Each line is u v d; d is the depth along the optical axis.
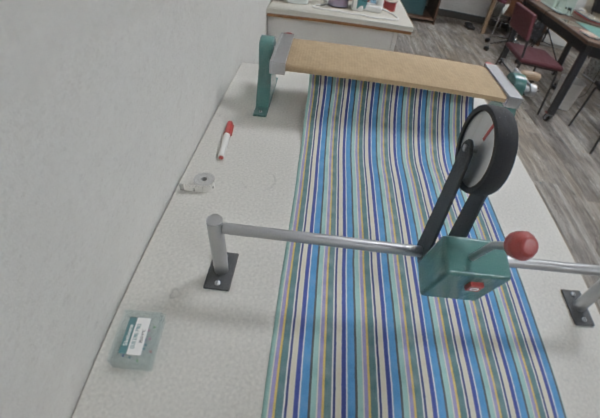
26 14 0.251
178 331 0.465
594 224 2.007
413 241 0.619
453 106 0.848
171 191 0.647
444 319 0.515
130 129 0.465
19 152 0.274
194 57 0.671
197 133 0.755
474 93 0.786
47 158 0.311
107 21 0.370
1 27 0.228
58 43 0.299
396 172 0.754
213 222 0.451
